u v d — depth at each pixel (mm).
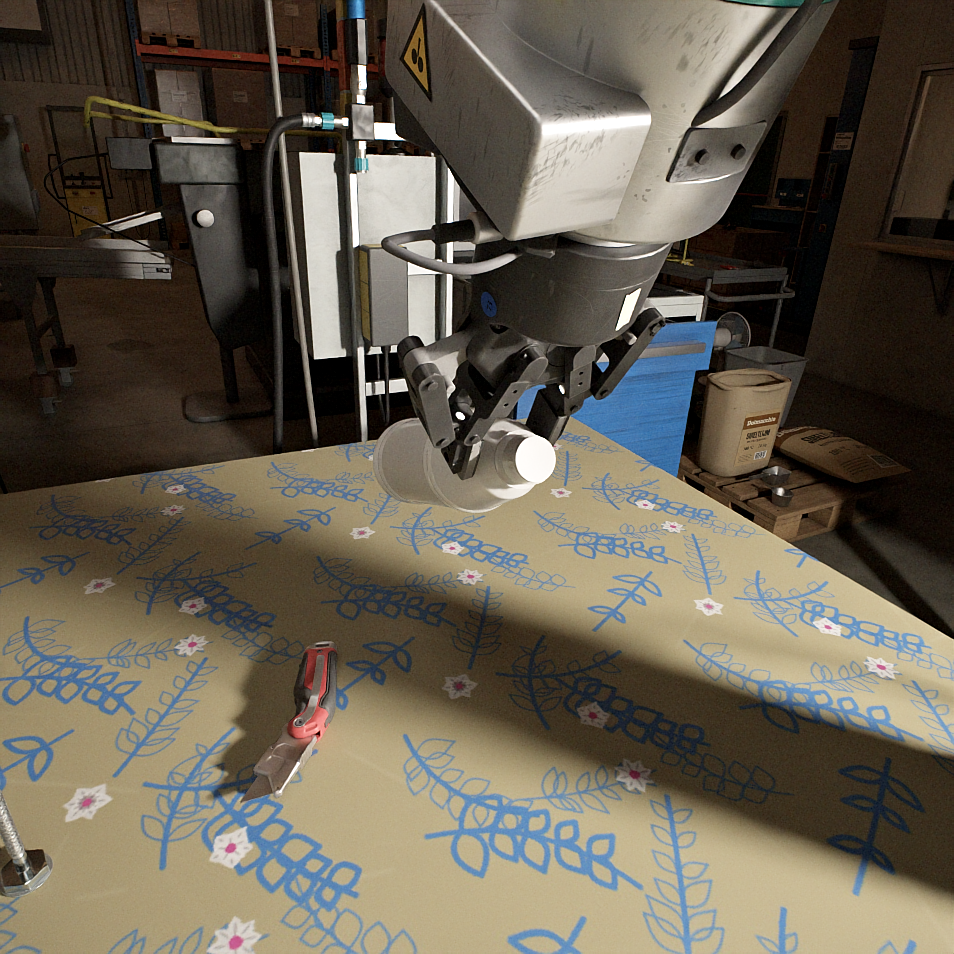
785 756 506
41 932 374
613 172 178
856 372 4486
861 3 7425
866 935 385
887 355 4272
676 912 395
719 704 554
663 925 388
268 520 819
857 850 435
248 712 532
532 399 1577
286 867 415
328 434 3477
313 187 1231
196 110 9924
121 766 480
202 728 515
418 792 468
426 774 483
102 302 6522
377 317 1284
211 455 3188
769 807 464
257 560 736
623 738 518
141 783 468
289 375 3663
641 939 381
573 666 593
